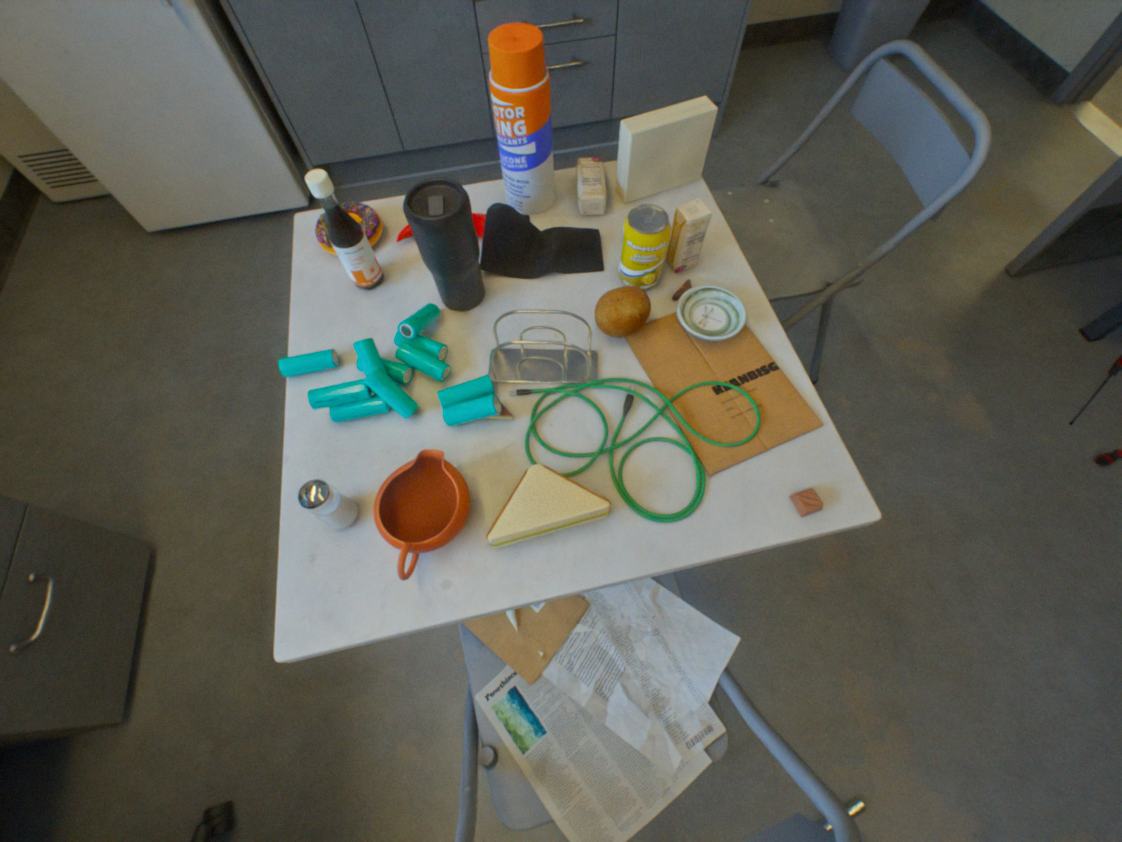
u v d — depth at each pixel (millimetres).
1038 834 1023
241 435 1488
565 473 621
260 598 1270
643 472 624
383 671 1187
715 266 781
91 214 1953
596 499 563
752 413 656
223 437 1486
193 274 1794
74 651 1048
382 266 796
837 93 1116
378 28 1511
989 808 1045
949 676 1158
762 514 597
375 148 1822
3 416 1535
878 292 1691
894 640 1196
